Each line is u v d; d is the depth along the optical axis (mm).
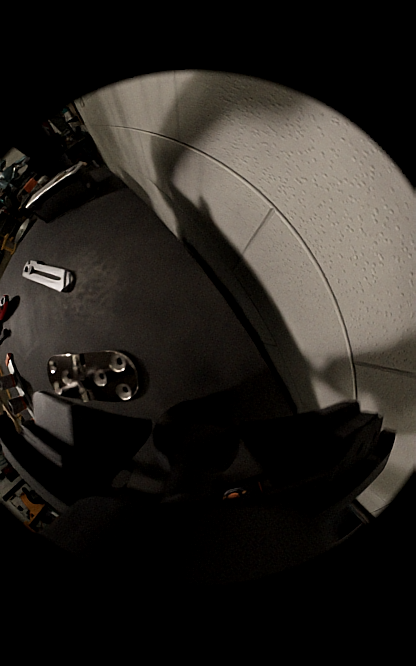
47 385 129
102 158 515
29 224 277
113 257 130
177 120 57
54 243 126
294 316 198
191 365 133
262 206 120
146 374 132
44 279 119
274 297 223
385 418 53
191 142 94
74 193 99
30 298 127
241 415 135
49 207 94
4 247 740
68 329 129
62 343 129
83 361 130
